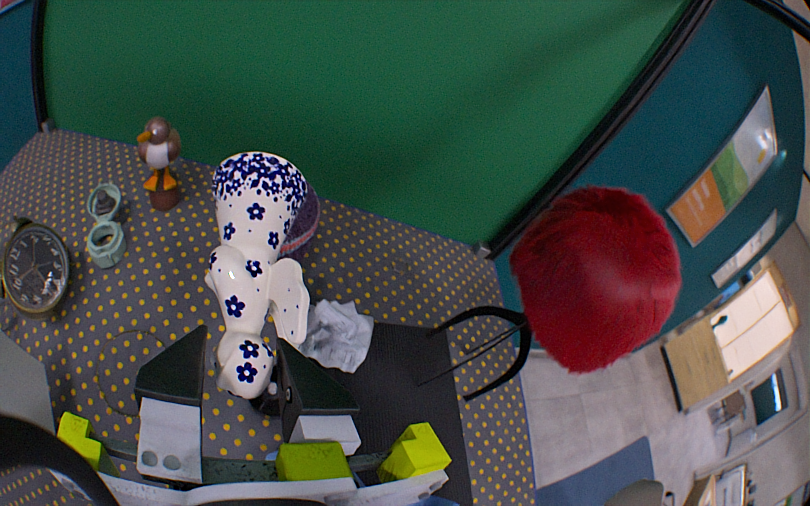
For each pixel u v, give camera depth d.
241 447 0.262
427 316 0.503
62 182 0.287
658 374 2.501
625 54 0.317
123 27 0.234
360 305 0.458
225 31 0.303
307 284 0.439
